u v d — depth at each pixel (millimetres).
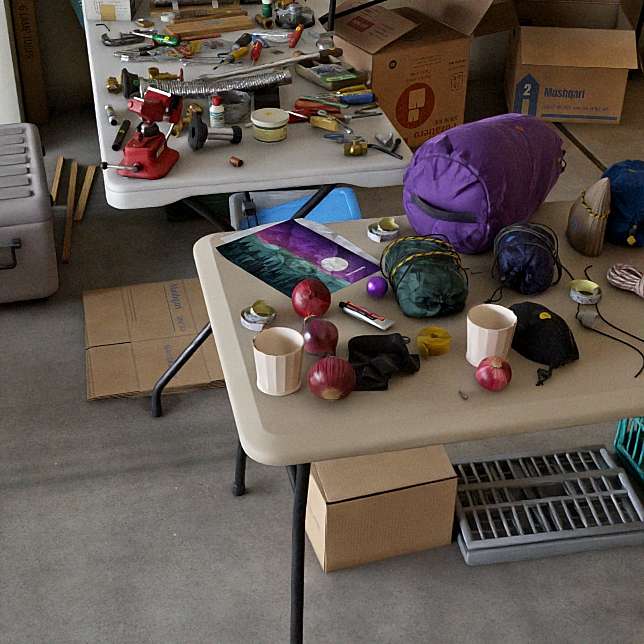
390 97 4297
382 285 2067
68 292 3494
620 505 2666
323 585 2449
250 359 1913
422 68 4308
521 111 4722
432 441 1770
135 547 2541
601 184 2144
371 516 2428
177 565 2495
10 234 3221
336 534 2424
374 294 2072
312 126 2793
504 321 1917
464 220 2161
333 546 2442
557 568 2502
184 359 2881
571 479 2664
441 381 1866
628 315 2051
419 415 1785
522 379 1874
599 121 4720
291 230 2315
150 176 2507
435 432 1768
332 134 2617
